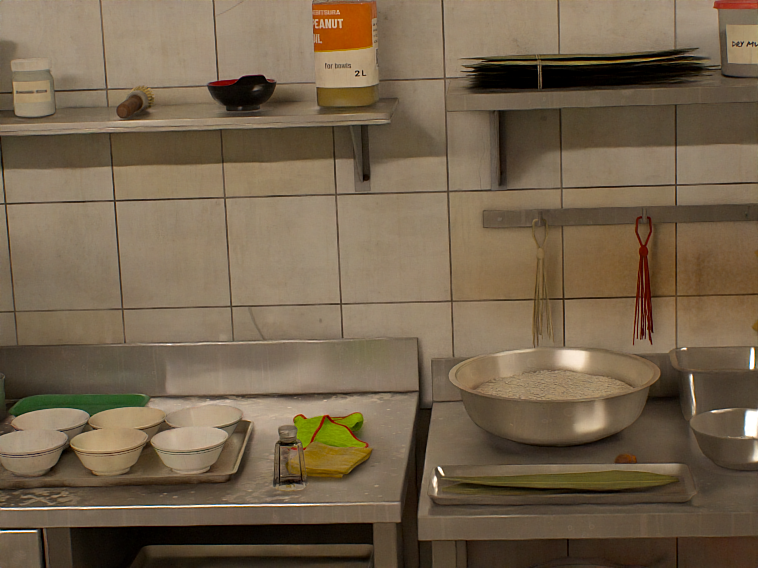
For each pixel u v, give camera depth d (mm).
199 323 3189
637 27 3025
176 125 2882
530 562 3245
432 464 2812
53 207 3161
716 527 2550
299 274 3157
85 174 3144
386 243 3135
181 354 3177
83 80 3108
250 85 2914
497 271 3132
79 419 2927
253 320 3181
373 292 3156
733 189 3074
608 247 3110
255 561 2973
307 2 3053
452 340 3165
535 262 3124
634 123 3060
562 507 2589
